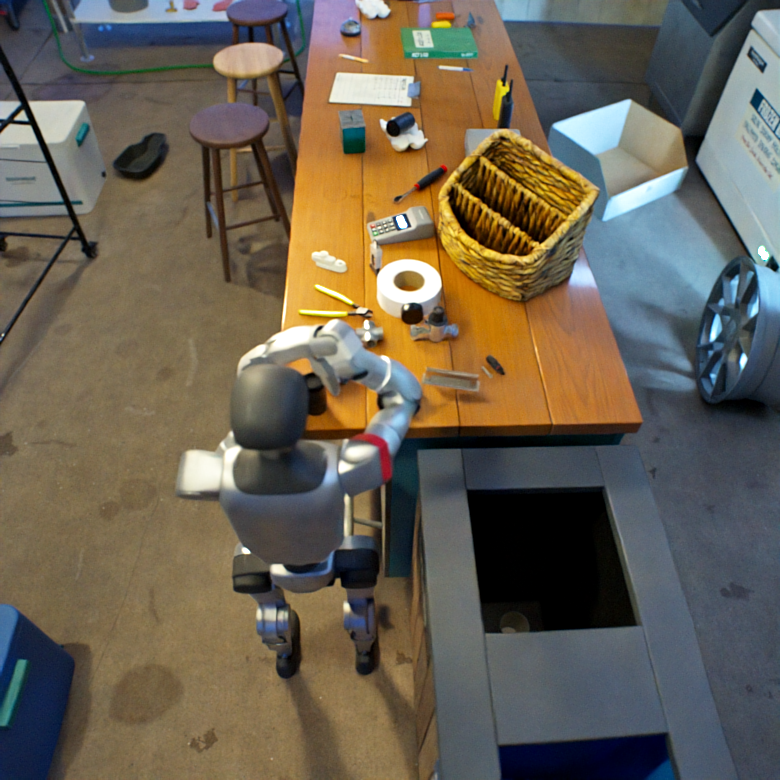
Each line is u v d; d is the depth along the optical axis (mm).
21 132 2927
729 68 3262
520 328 1531
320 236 1722
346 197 1832
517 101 2204
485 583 1867
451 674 1119
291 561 1221
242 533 1102
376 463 1055
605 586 1480
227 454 1055
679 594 1218
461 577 1228
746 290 2296
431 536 1279
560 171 1507
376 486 1076
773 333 2163
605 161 3632
